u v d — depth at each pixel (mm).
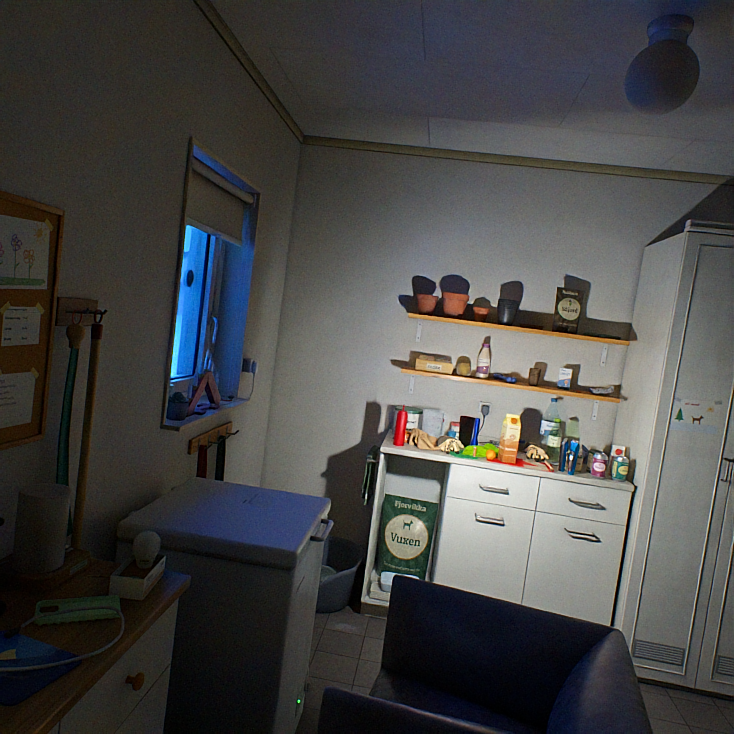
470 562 3013
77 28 1438
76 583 1352
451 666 1786
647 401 2922
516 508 2971
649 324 3045
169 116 1925
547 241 3369
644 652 2862
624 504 2909
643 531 2829
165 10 1819
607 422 3393
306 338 3561
